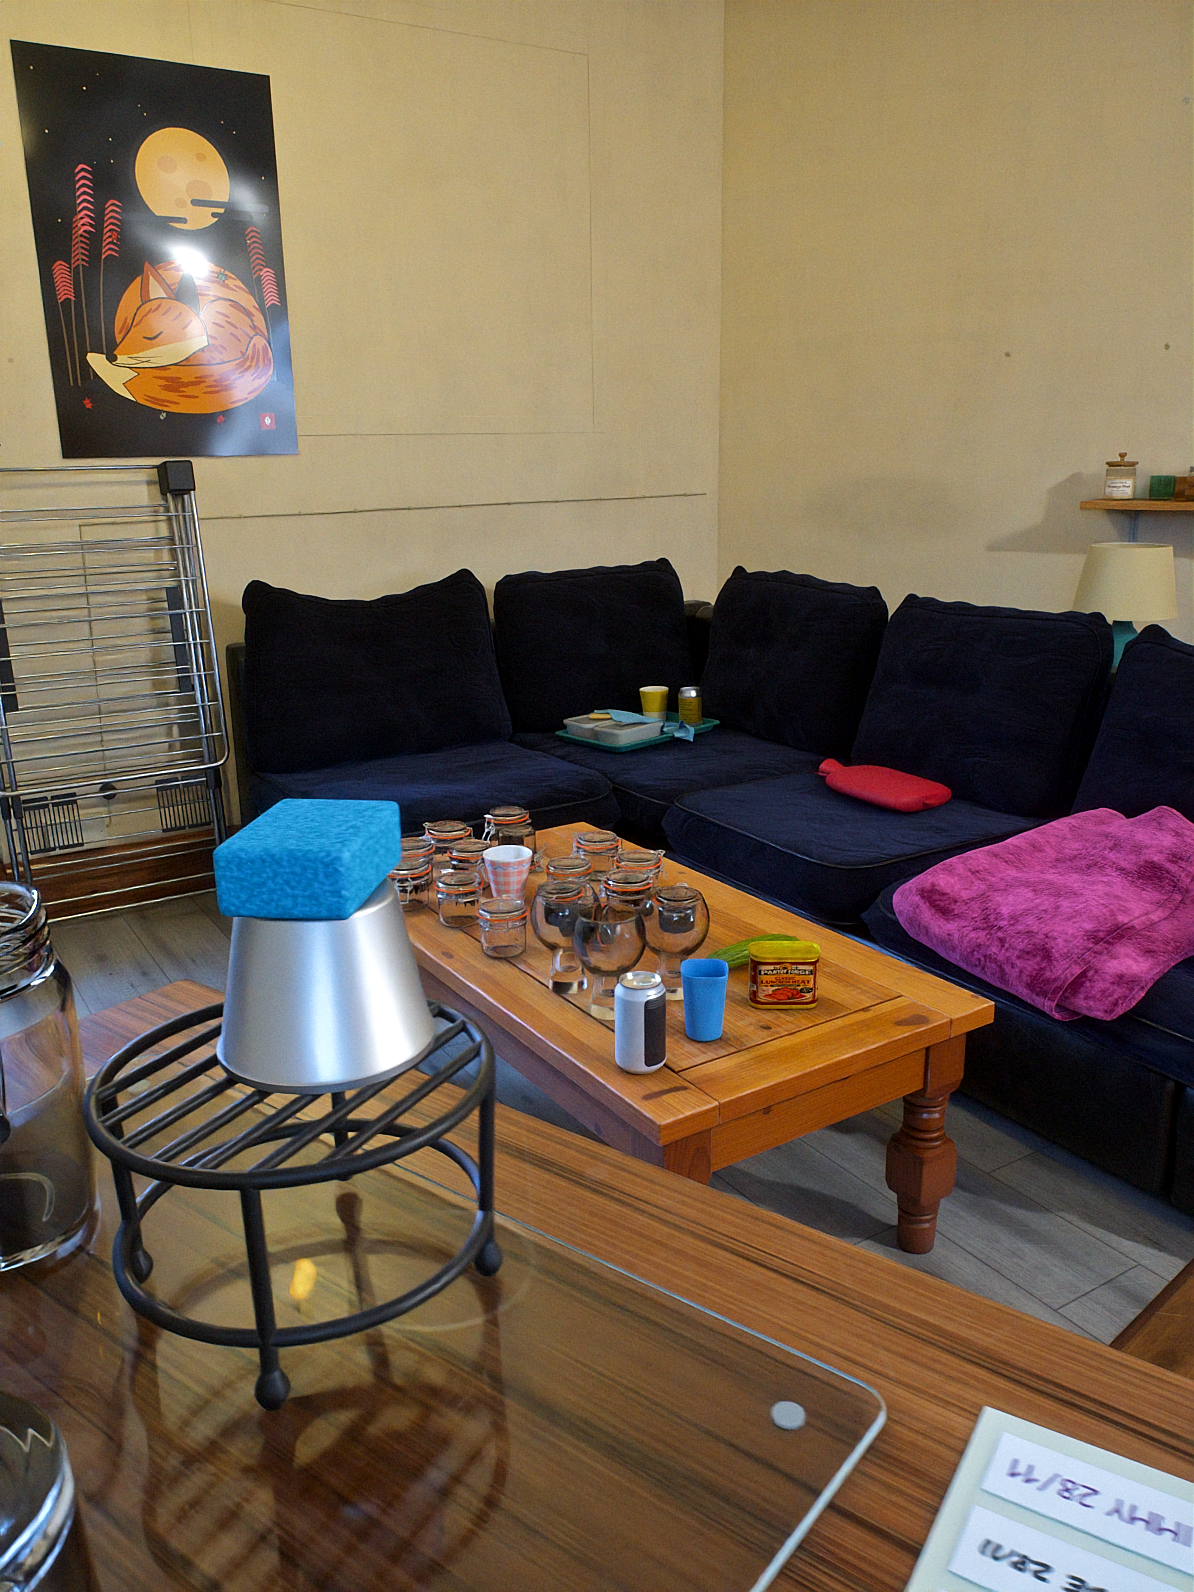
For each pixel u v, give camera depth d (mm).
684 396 4074
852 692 3260
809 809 2811
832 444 3941
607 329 3871
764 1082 1598
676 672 3823
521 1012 1806
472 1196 512
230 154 3183
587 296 3810
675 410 4067
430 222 3503
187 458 3301
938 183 3566
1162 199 3235
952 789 2898
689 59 3813
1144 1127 1963
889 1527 354
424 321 3557
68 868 3357
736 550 4238
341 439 3507
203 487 3339
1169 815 2250
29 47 2906
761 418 4070
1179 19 3124
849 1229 1989
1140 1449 379
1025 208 3441
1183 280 3247
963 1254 1924
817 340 3893
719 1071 1628
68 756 3310
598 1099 1621
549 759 3260
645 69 3743
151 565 3313
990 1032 2206
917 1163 1861
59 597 3211
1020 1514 356
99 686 3312
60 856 3348
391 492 3619
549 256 3715
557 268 3737
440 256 3540
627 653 3748
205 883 3566
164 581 3340
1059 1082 2094
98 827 3356
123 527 3255
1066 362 3466
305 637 3266
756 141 3868
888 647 3120
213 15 3099
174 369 3226
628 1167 531
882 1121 2303
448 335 3604
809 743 3324
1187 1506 356
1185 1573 337
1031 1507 357
